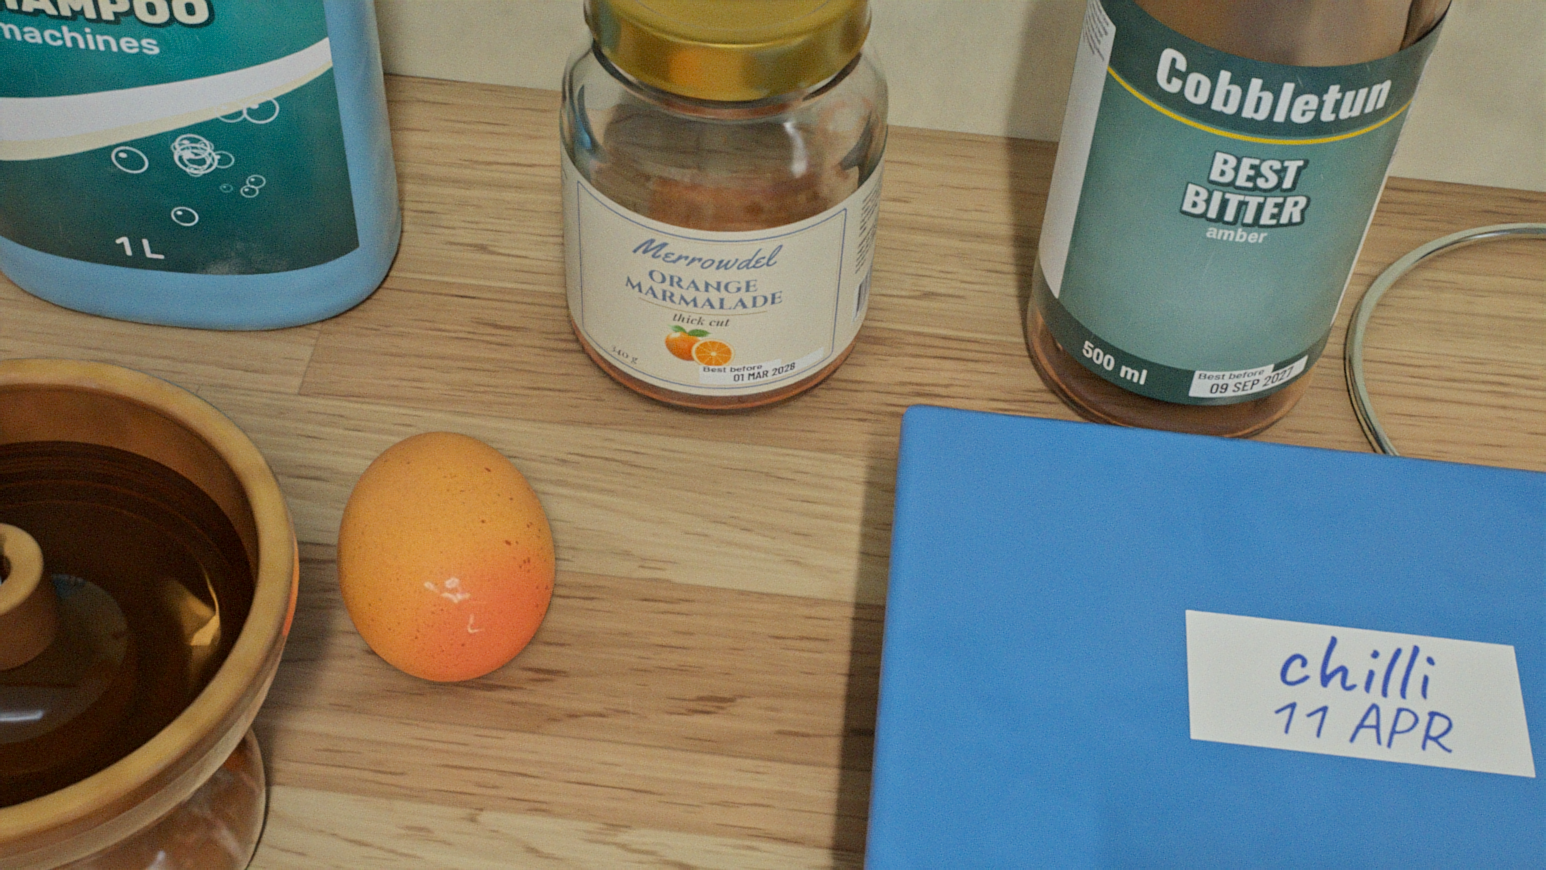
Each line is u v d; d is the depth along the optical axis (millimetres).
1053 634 367
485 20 533
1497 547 385
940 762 348
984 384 482
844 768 410
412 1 531
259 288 468
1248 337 438
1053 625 368
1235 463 396
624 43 403
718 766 409
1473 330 501
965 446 396
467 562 390
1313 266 427
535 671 422
